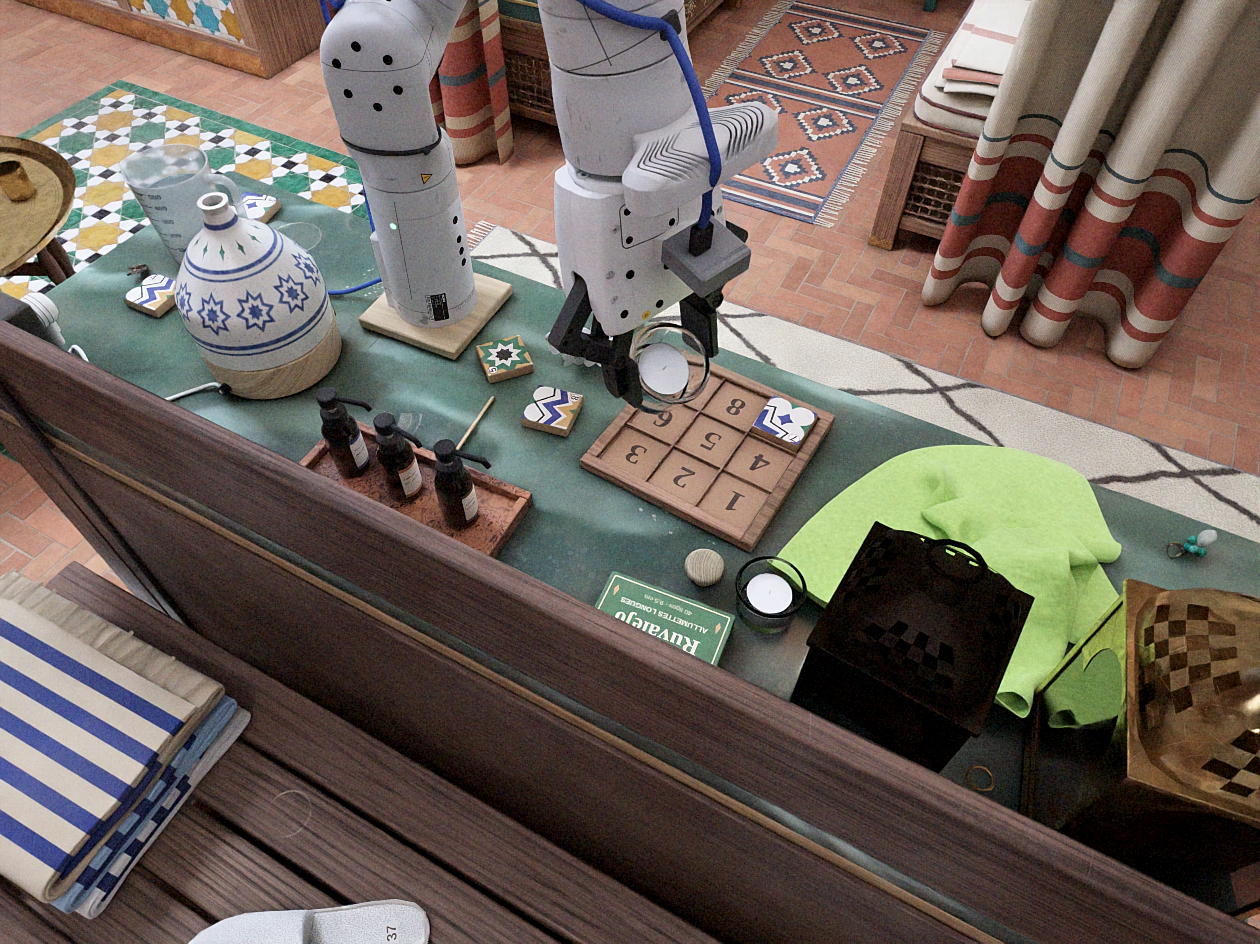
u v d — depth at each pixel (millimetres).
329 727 1035
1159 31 1664
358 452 805
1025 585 718
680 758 664
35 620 992
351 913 899
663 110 422
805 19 3216
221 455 691
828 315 2177
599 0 375
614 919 904
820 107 2812
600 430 873
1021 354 2089
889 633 532
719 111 432
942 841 541
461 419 882
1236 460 1879
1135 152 1680
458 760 1010
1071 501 813
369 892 920
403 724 1018
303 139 2696
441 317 938
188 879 928
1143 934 497
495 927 899
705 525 789
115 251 1057
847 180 2555
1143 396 2002
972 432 1921
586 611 595
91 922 902
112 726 912
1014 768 657
